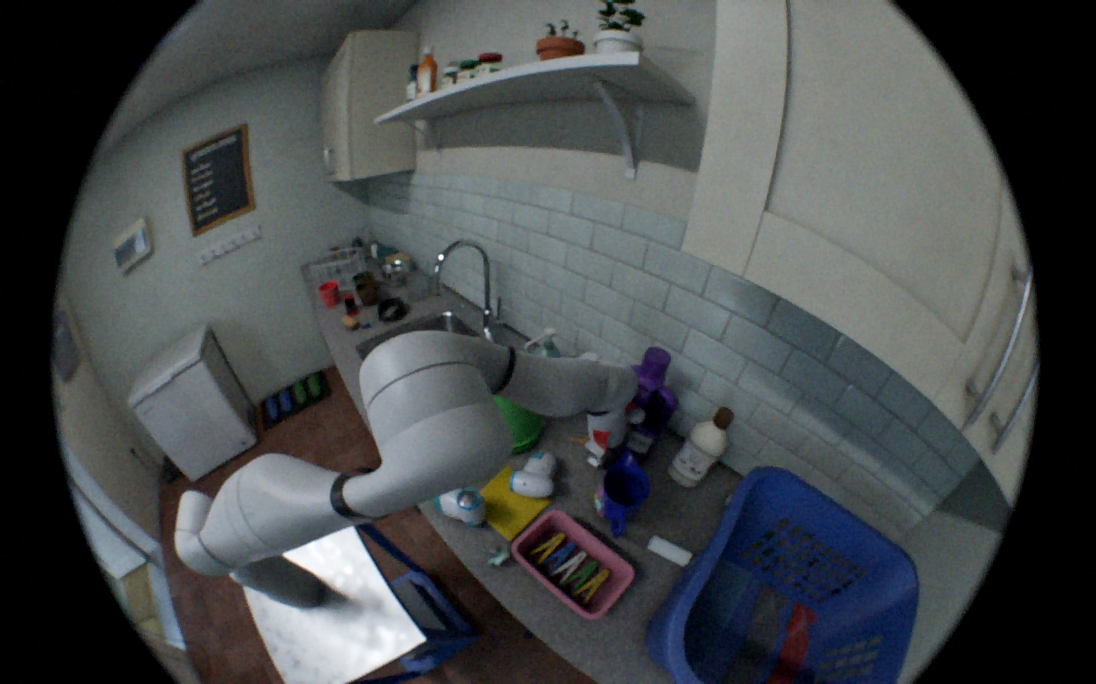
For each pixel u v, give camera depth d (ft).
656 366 1.871
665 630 0.740
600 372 1.256
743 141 0.605
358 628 1.030
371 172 3.397
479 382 0.655
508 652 2.813
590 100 1.783
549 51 1.278
